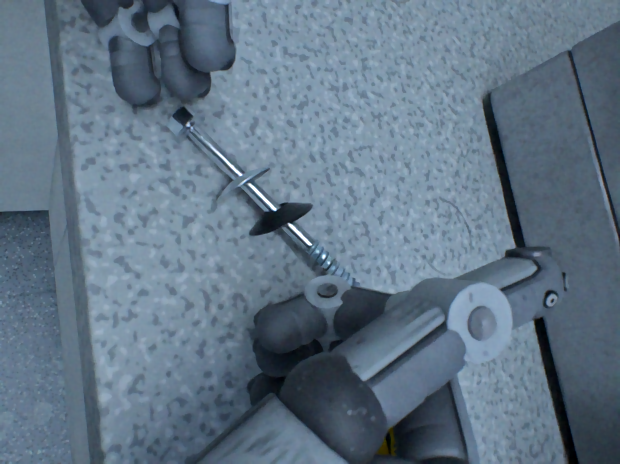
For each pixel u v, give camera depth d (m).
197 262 0.137
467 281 0.079
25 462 0.814
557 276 0.083
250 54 0.165
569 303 0.205
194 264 0.137
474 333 0.075
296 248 0.158
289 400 0.069
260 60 0.167
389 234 0.184
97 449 0.123
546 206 0.211
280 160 0.162
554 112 0.205
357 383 0.068
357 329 0.102
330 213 0.169
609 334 0.192
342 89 0.186
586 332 0.200
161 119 0.141
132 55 0.115
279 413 0.066
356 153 0.183
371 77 0.198
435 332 0.073
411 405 0.071
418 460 0.074
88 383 0.131
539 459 0.205
